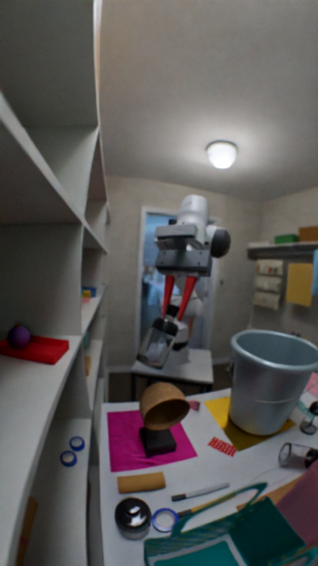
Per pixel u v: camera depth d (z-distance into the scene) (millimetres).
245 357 405
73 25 93
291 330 1841
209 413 523
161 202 2049
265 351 579
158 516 197
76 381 531
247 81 520
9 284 441
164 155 1421
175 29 286
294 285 1638
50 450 384
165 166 1628
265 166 1336
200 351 1187
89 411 556
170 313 387
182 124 979
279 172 1368
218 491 249
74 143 420
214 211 2218
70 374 523
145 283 8242
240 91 602
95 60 192
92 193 1029
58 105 308
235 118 835
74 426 509
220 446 382
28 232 435
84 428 510
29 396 228
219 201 2214
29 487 98
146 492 252
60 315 493
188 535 107
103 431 422
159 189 2018
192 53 411
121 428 442
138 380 2081
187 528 170
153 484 255
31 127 368
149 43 365
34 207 298
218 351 2541
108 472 293
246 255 2421
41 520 169
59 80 224
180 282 975
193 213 440
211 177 1770
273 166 1299
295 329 1784
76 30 106
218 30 265
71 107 327
